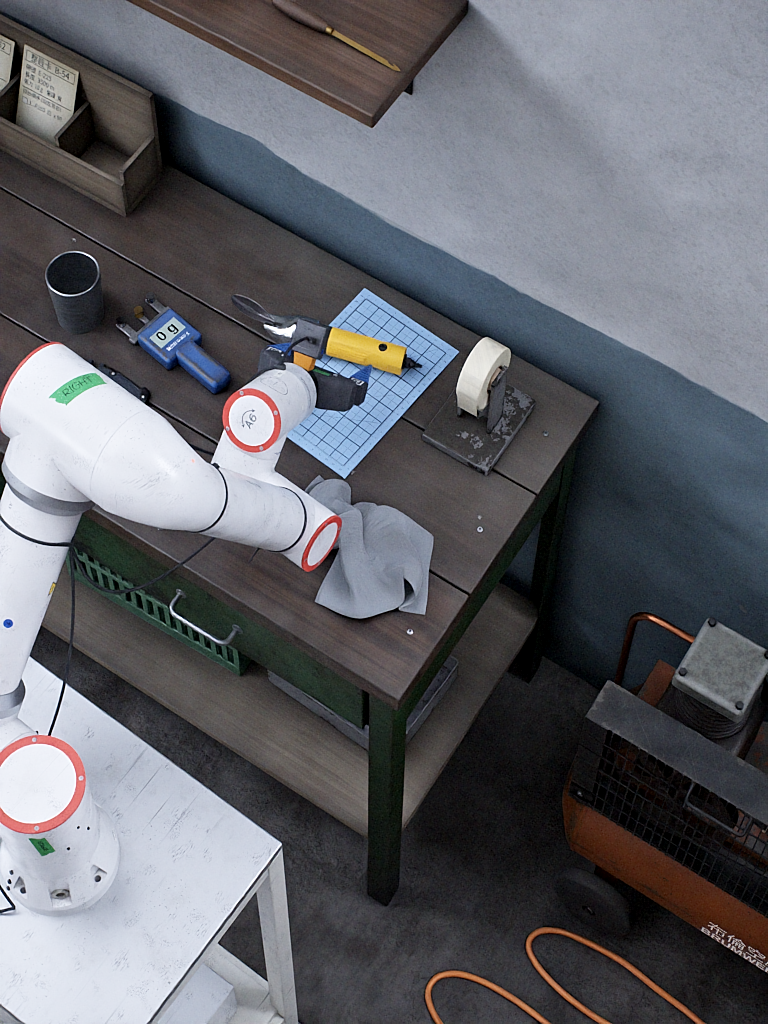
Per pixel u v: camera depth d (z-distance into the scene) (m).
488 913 3.101
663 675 2.869
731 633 2.594
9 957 2.220
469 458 2.583
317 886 3.123
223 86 2.671
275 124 2.663
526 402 2.632
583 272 2.491
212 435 2.619
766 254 2.257
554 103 2.286
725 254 2.301
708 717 2.590
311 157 2.669
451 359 2.686
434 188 2.551
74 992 2.198
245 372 2.675
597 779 2.805
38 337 2.710
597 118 2.261
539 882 3.129
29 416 1.985
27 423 1.988
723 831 2.577
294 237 2.803
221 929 2.260
